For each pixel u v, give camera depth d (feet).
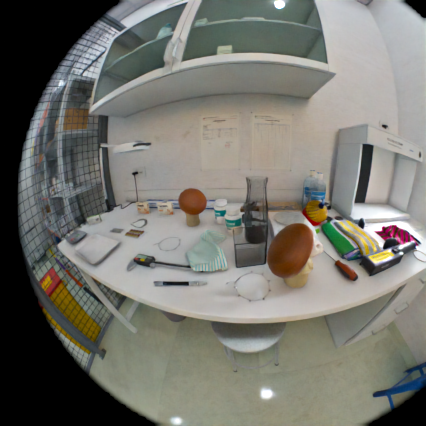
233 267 1.116
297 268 0.675
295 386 1.170
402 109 1.915
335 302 0.762
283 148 2.386
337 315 2.257
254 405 0.764
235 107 2.116
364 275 0.949
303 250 0.693
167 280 0.878
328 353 1.803
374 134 1.404
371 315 1.365
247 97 2.064
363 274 0.963
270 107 2.143
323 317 2.775
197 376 1.239
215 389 1.035
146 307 2.503
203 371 1.393
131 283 0.737
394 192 2.312
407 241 1.273
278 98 2.089
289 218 1.616
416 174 1.939
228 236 1.566
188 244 1.362
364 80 1.884
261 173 2.531
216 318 0.696
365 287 0.829
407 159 1.868
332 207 2.456
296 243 0.723
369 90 1.962
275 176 2.560
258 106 2.130
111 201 2.364
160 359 1.318
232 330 1.177
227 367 1.595
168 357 1.451
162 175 2.428
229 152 2.368
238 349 0.967
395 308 1.289
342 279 0.953
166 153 2.294
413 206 2.062
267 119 2.206
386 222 1.866
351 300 0.750
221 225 1.799
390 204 2.436
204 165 2.417
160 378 0.856
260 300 0.824
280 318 0.711
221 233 1.527
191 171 2.447
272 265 0.757
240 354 1.935
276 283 0.969
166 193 2.497
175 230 1.596
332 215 2.165
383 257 0.967
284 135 2.310
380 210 2.122
